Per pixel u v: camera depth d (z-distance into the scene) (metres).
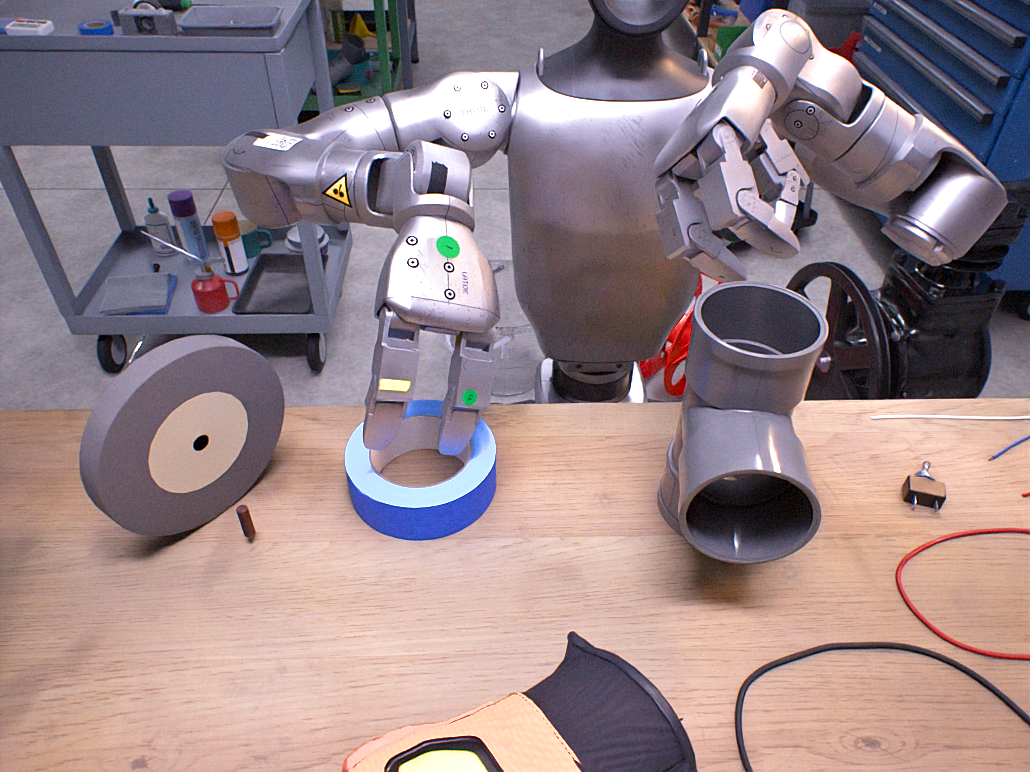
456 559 0.575
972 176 0.581
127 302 2.043
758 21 0.559
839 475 0.646
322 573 0.564
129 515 0.531
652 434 0.679
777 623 0.540
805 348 0.522
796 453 0.477
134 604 0.542
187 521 0.577
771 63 0.542
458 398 0.547
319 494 0.620
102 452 0.492
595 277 0.760
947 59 2.124
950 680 0.511
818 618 0.544
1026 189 1.583
